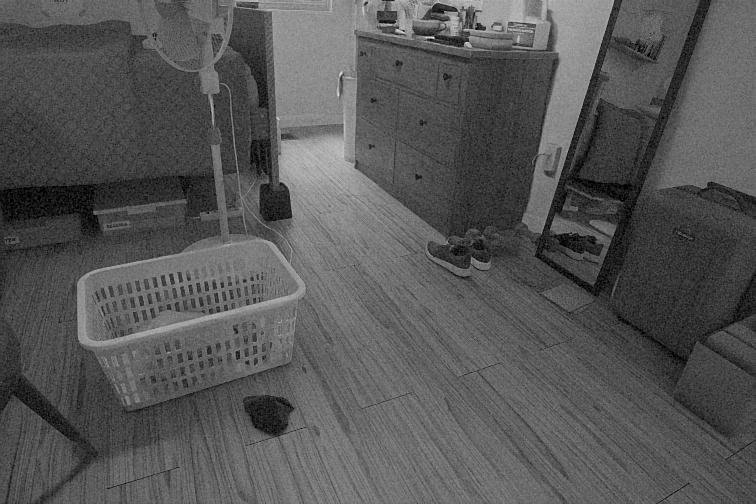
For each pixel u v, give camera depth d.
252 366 1.380
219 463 1.126
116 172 1.866
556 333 1.648
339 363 1.464
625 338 1.637
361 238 2.230
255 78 2.281
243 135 2.095
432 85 2.137
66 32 2.314
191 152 2.029
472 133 2.033
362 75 2.796
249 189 2.709
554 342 1.603
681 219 1.420
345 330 1.611
